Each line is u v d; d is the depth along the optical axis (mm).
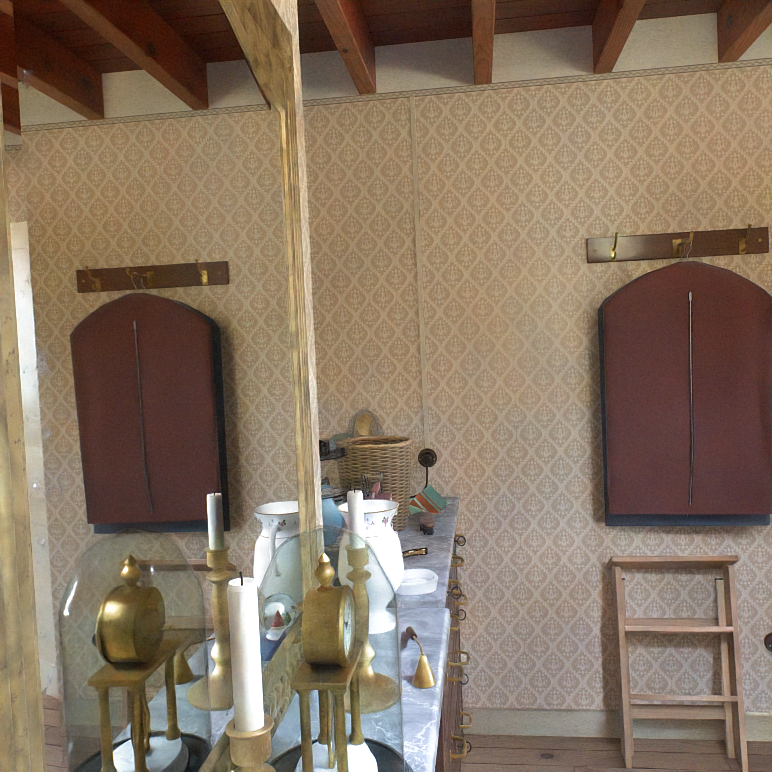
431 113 2672
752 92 2528
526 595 2714
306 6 2347
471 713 2746
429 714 945
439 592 1646
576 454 2665
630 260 2591
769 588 2602
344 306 2748
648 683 2673
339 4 1993
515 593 2719
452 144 2667
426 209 2691
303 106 2730
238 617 516
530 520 2698
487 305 2680
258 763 519
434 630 1224
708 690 2647
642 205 2593
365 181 2715
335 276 2747
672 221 2583
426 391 2714
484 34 2220
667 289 2433
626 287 2456
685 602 2642
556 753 2597
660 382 2438
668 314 2431
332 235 2740
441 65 2658
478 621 2742
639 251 2584
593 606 2684
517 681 2734
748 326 2397
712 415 2423
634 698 2491
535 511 2694
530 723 2720
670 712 2553
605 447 2571
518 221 2651
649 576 2653
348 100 2707
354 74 2500
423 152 2682
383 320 2732
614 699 2691
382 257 2720
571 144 2614
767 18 2194
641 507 2491
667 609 2651
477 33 2211
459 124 2661
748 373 2402
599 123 2598
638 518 2571
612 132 2594
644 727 2667
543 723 2713
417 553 1934
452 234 2683
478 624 2742
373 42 2646
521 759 2569
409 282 2712
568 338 2649
